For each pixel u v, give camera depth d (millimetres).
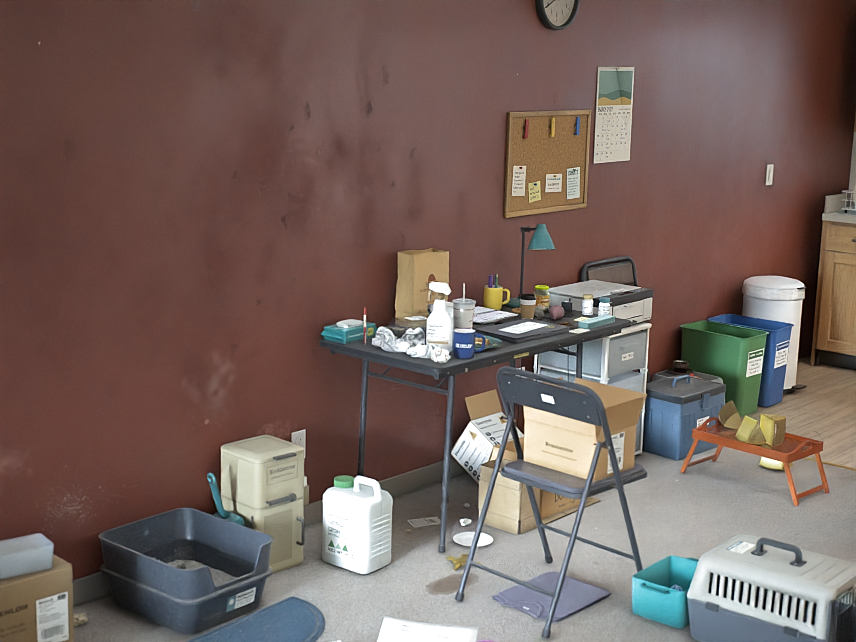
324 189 5003
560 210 6112
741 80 7188
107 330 4370
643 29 6419
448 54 5405
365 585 4650
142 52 4308
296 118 4845
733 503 5587
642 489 5731
